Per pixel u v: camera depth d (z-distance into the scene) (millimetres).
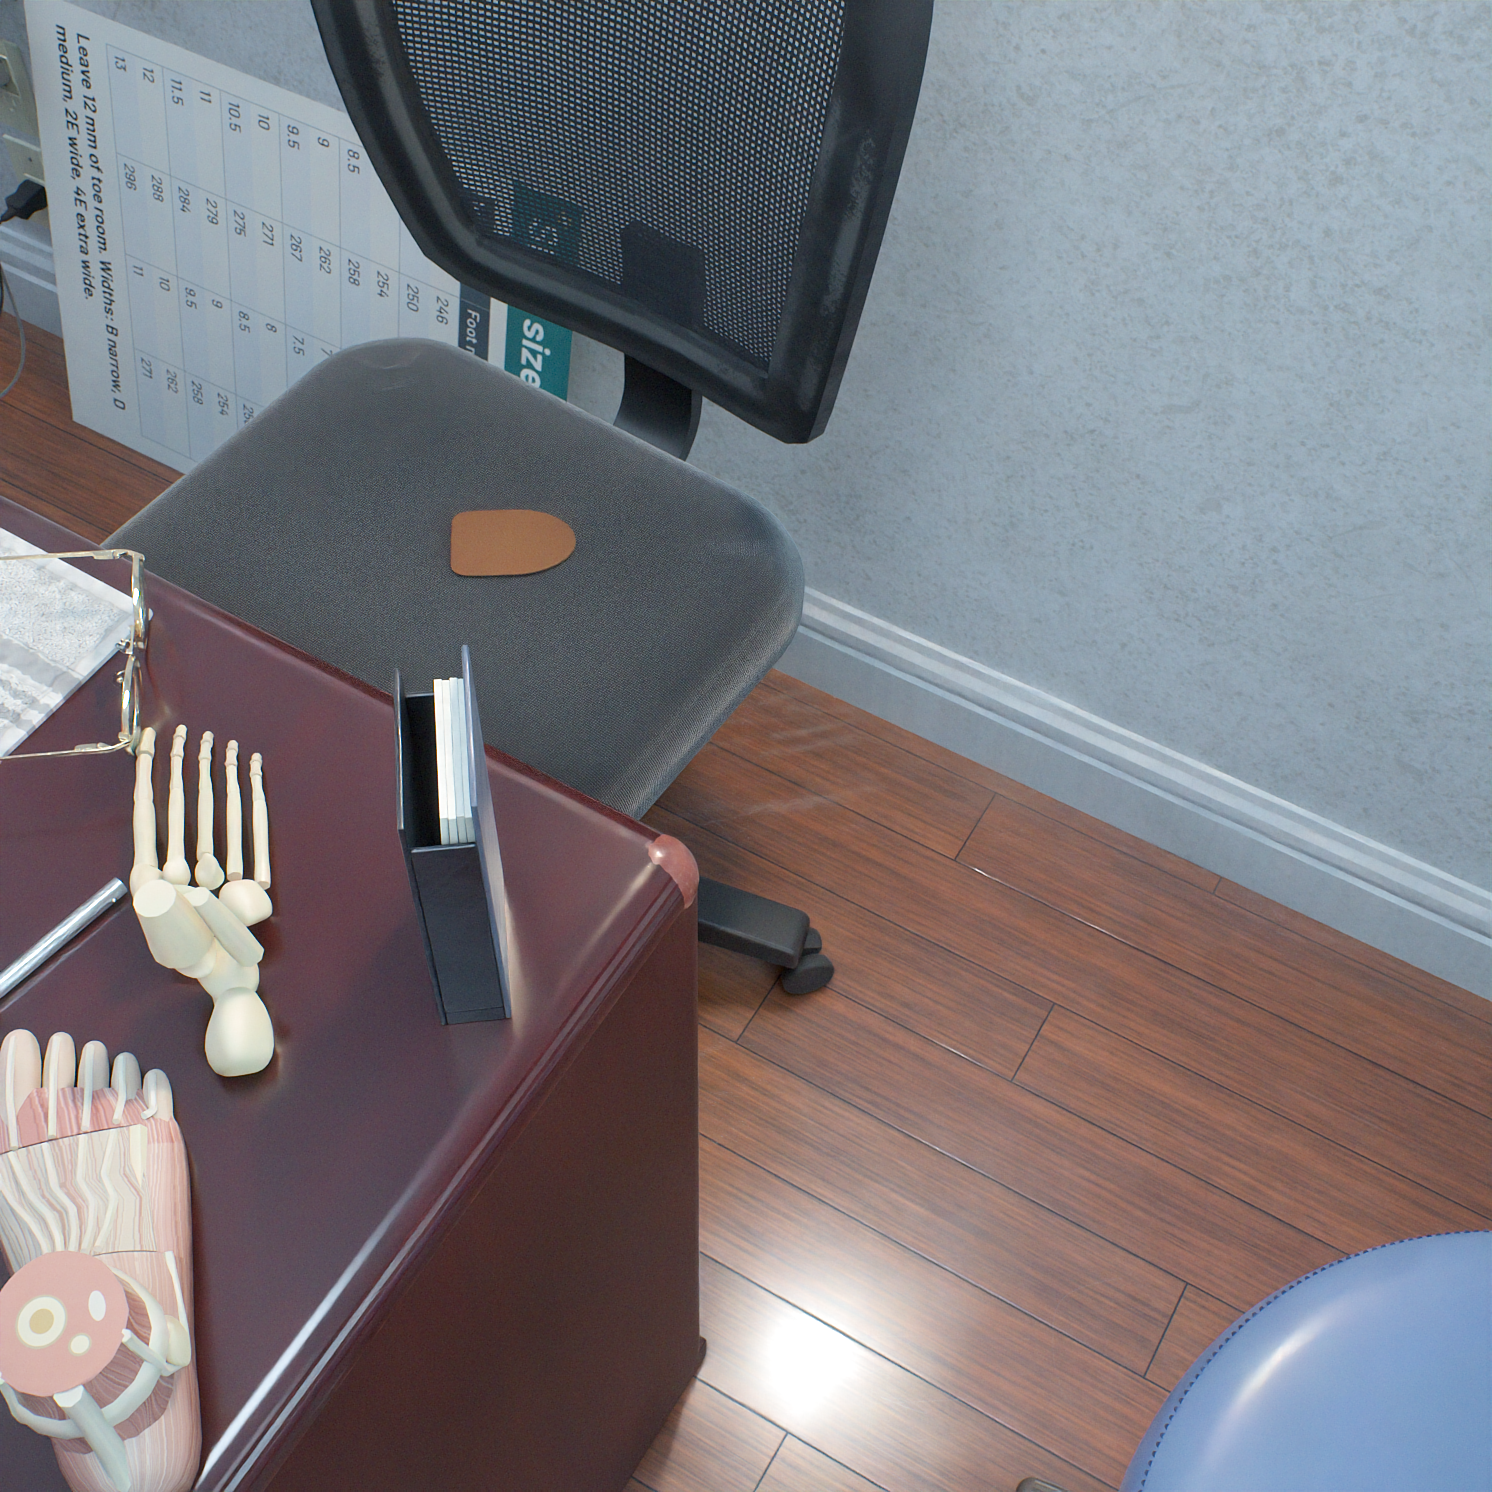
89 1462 764
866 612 1940
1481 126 1250
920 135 1487
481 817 826
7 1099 887
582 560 1492
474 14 1409
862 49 1194
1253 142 1343
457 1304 964
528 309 1616
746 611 1462
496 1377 1084
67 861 995
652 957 1003
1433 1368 874
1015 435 1660
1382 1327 888
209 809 993
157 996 950
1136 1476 869
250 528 1499
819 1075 1782
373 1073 927
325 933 973
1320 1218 1708
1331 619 1622
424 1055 933
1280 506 1563
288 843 1004
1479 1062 1802
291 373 2039
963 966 1852
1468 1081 1790
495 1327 1040
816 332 1359
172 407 2164
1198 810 1867
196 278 2031
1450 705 1621
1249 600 1655
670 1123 1183
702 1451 1580
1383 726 1679
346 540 1500
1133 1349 1636
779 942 1755
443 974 905
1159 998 1836
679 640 1442
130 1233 830
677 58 1345
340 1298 863
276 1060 930
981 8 1379
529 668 1424
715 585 1473
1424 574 1536
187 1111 914
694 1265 1424
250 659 1075
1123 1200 1715
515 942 971
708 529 1506
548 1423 1237
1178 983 1846
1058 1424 1598
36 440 2244
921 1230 1695
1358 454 1486
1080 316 1531
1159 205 1419
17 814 1012
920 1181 1722
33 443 2241
